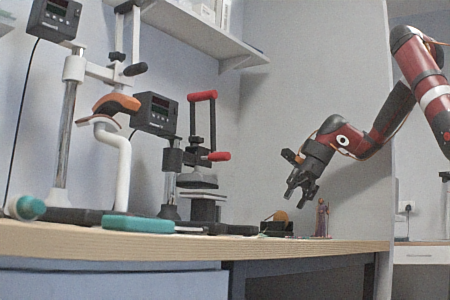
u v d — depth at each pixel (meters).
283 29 1.905
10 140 1.096
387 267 1.466
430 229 3.125
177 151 1.377
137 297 0.599
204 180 1.438
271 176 1.815
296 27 1.866
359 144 1.489
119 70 1.188
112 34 1.410
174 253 0.624
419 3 3.273
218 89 1.863
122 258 0.547
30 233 0.443
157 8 1.420
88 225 0.810
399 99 1.389
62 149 1.045
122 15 1.278
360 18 1.691
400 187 3.332
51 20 0.995
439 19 3.324
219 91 1.868
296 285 1.660
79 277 0.524
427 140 3.260
